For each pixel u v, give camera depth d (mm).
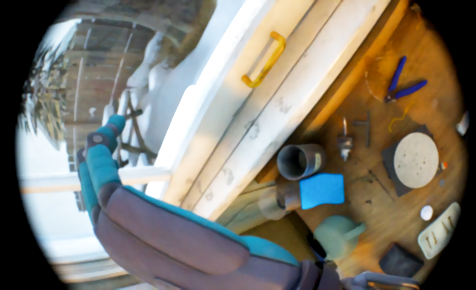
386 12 275
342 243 350
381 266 337
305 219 518
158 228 70
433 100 281
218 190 409
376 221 384
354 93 420
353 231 340
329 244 377
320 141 488
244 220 888
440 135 275
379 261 351
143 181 362
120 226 68
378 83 375
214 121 348
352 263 415
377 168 389
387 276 71
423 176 264
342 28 226
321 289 69
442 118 268
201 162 421
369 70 386
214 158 413
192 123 345
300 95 282
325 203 479
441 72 253
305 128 440
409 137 286
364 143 411
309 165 405
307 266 86
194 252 70
